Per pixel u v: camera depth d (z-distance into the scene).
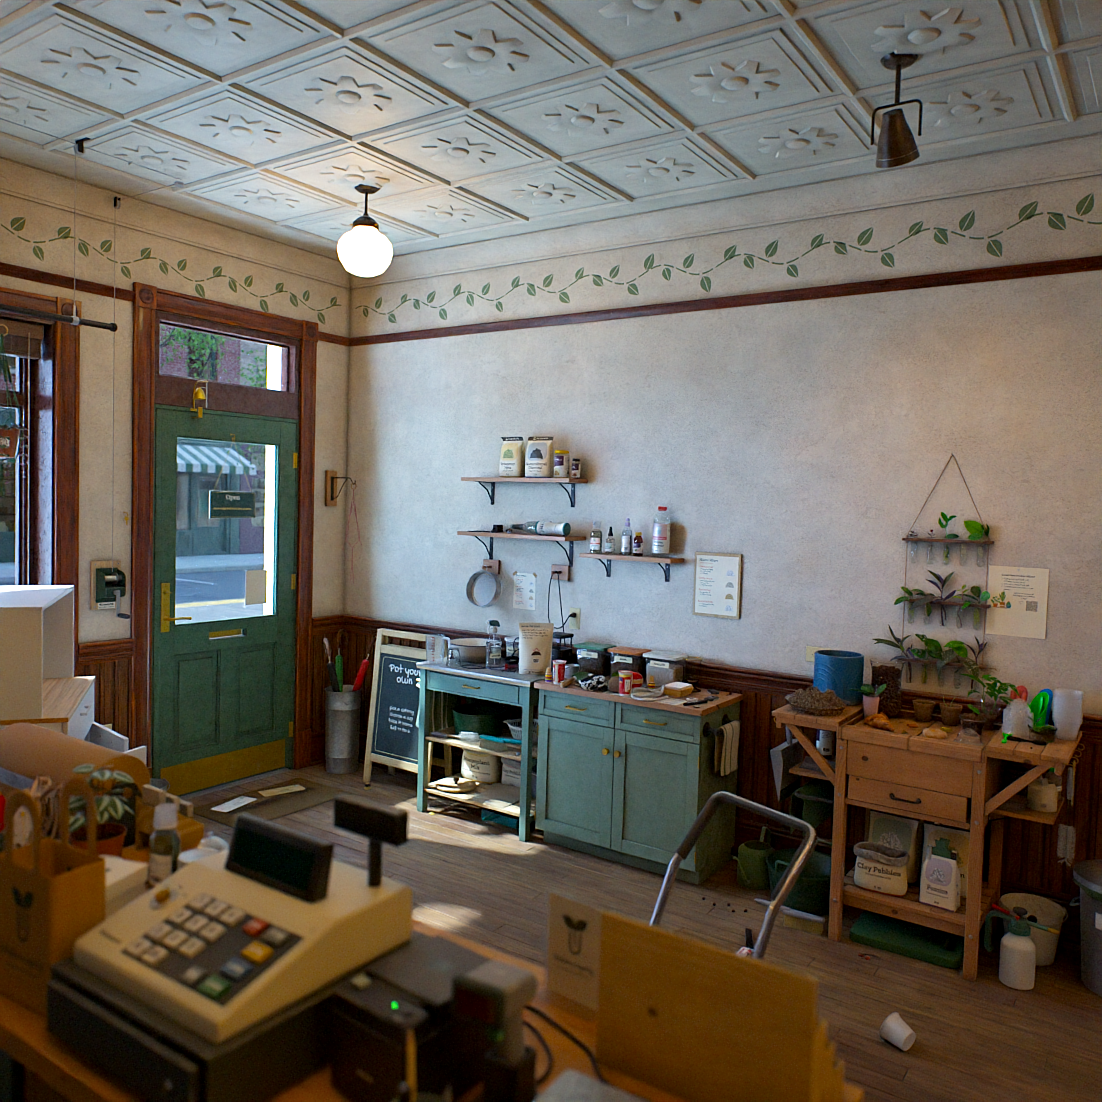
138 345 4.660
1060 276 3.595
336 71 3.081
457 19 2.724
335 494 5.785
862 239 4.021
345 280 5.765
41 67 3.115
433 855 4.343
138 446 4.692
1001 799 3.257
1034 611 3.670
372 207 4.546
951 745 3.337
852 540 4.074
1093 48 2.794
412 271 5.496
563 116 3.374
